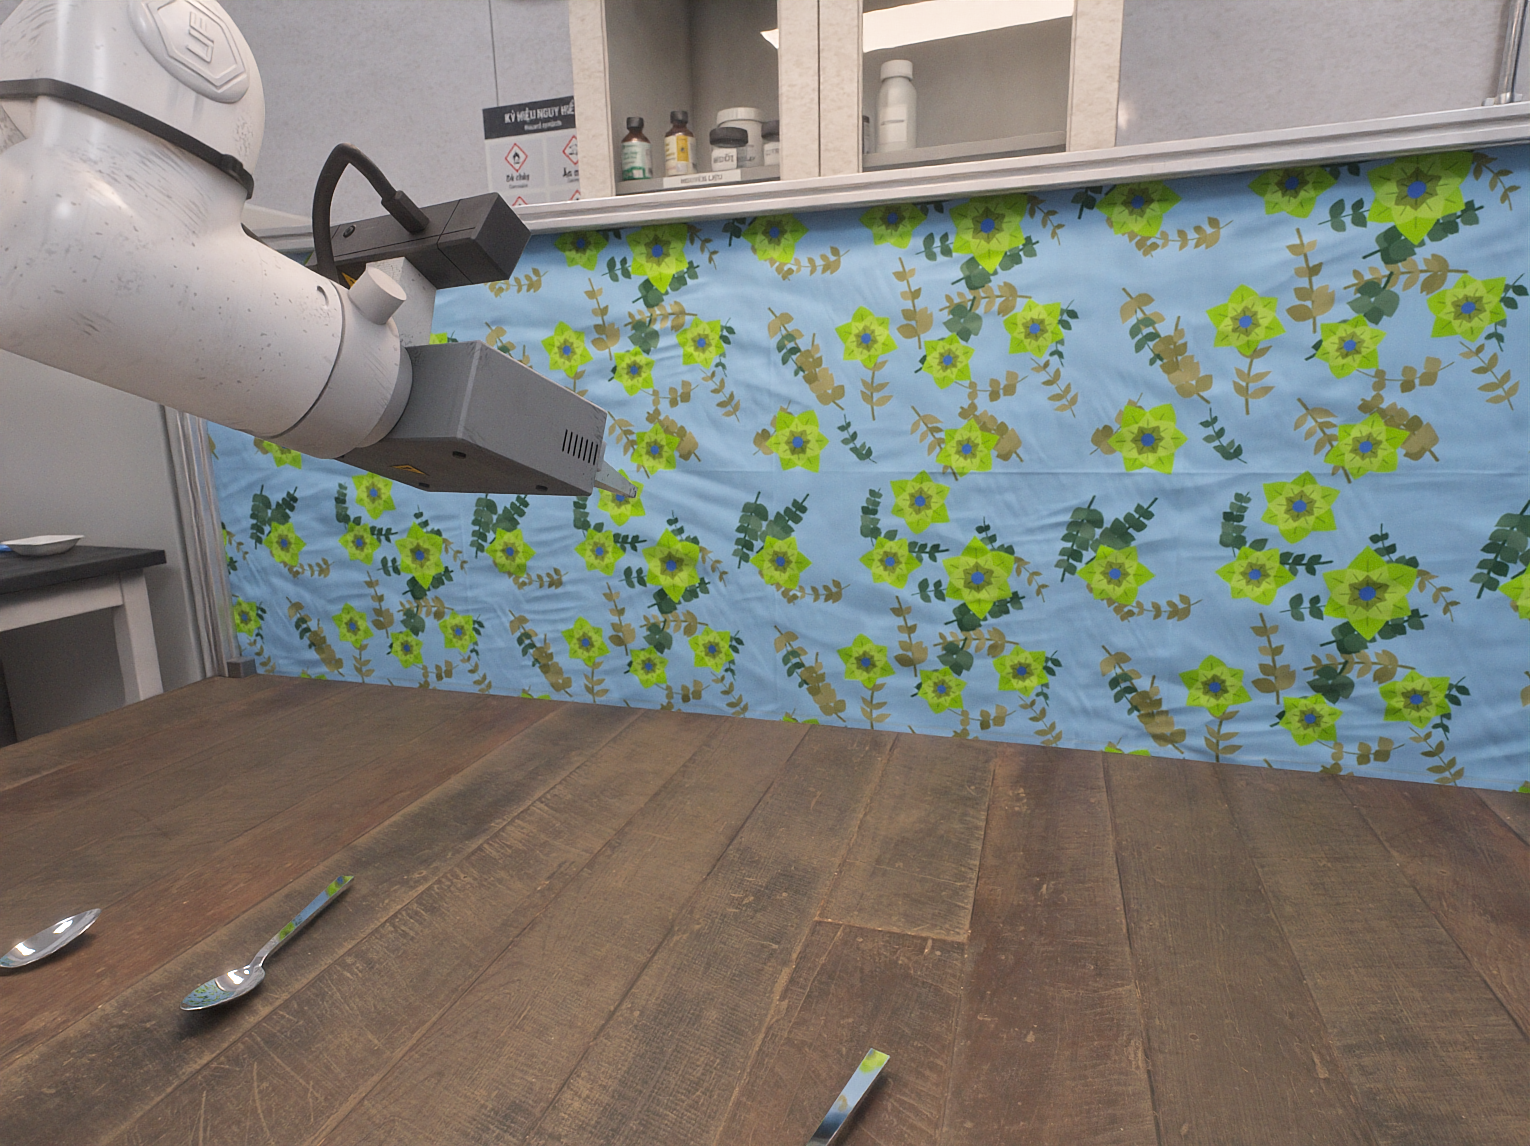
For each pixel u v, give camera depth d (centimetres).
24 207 28.6
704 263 107.2
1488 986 63.2
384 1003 63.6
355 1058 58.4
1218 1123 51.9
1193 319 92.8
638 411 113.6
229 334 33.2
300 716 121.8
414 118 200.5
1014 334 98.3
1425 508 89.9
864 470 106.2
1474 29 136.9
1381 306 87.8
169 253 31.2
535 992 64.2
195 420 134.0
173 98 32.0
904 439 104.1
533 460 42.5
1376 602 92.8
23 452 166.9
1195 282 92.1
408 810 93.1
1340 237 87.7
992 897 74.8
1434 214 85.2
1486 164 83.4
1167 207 91.6
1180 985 63.6
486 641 127.5
